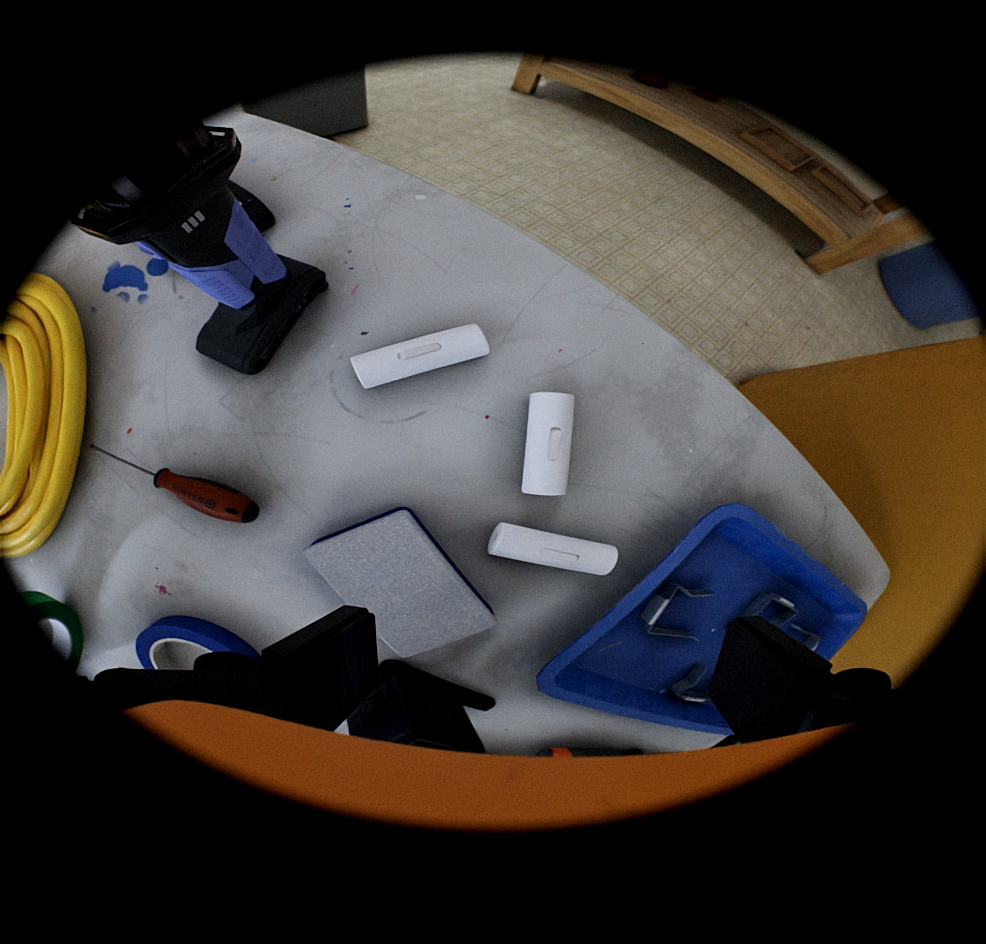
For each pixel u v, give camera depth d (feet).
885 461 1.471
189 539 0.820
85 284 0.754
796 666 0.178
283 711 0.180
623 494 0.958
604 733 0.968
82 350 0.740
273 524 0.852
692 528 0.887
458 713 0.737
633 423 0.961
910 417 1.416
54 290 0.654
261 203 0.767
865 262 4.093
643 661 0.962
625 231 3.522
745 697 0.213
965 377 1.166
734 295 3.684
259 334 0.754
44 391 0.654
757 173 3.019
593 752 0.896
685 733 1.014
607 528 0.954
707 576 0.981
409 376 0.893
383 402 0.886
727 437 0.998
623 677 0.954
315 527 0.865
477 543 0.913
